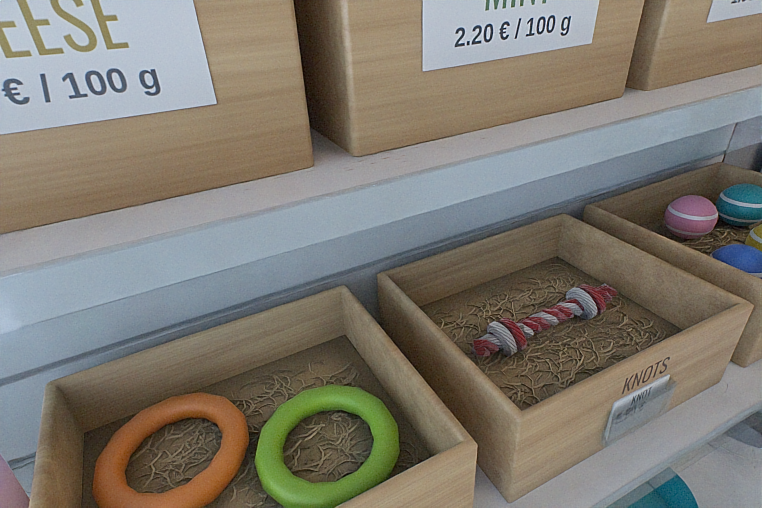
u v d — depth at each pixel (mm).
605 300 575
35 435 490
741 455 815
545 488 445
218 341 498
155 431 456
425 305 615
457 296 628
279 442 423
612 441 478
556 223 669
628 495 764
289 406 449
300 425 463
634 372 431
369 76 198
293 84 185
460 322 582
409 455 429
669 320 568
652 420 502
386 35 194
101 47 152
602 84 262
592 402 419
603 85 263
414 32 198
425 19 198
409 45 200
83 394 455
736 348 559
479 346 504
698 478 788
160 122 170
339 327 567
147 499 379
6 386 455
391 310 558
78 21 147
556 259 693
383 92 204
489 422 422
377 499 331
